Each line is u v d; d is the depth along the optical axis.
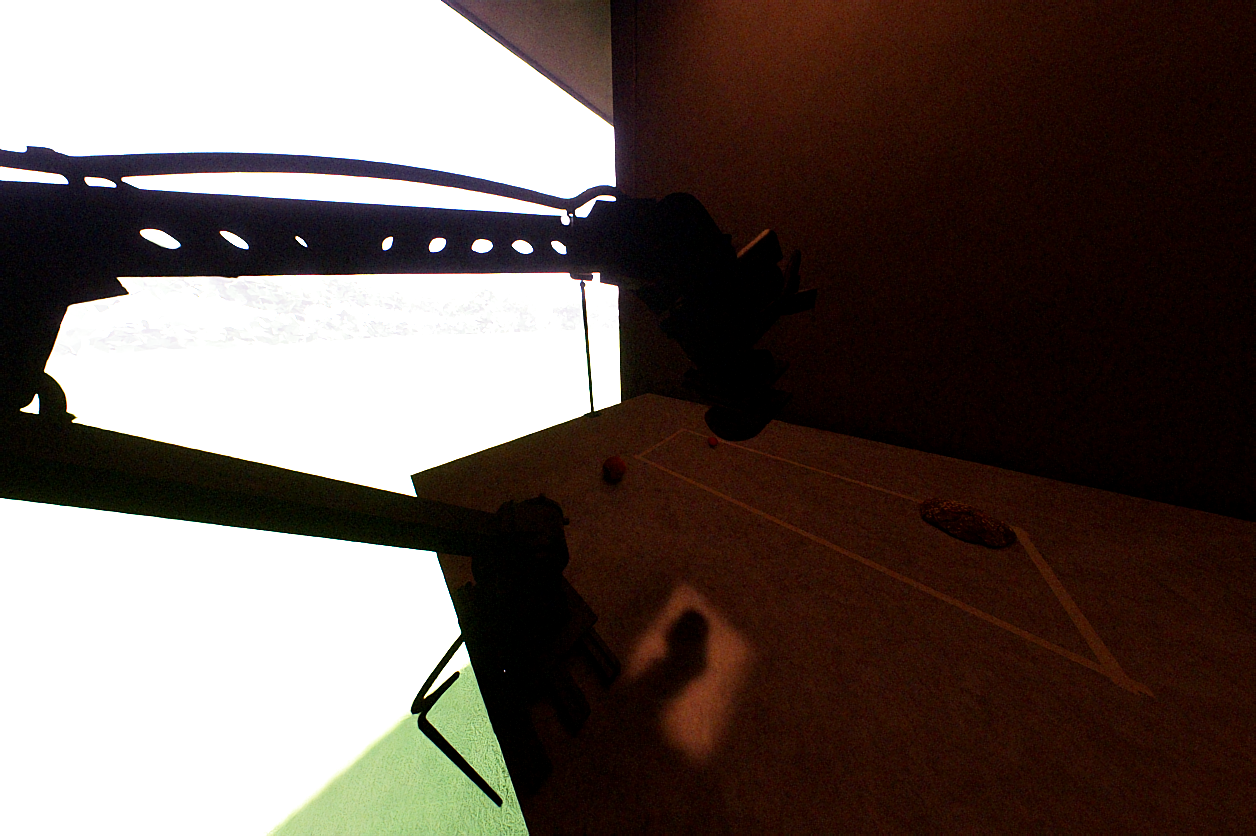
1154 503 0.520
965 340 0.657
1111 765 0.222
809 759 0.229
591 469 0.699
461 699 0.830
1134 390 0.527
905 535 0.461
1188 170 0.438
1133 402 0.532
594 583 0.391
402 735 0.760
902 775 0.220
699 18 0.830
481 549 0.238
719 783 0.219
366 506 0.193
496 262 0.157
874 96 0.639
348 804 0.651
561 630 0.312
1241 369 0.456
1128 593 0.356
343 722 0.788
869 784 0.216
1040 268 0.557
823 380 0.898
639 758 0.232
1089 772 0.219
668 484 0.625
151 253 0.110
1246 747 0.229
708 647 0.310
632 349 1.501
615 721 0.254
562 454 0.785
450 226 0.143
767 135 0.802
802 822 0.201
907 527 0.478
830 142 0.714
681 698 0.269
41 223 0.101
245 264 0.122
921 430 0.765
